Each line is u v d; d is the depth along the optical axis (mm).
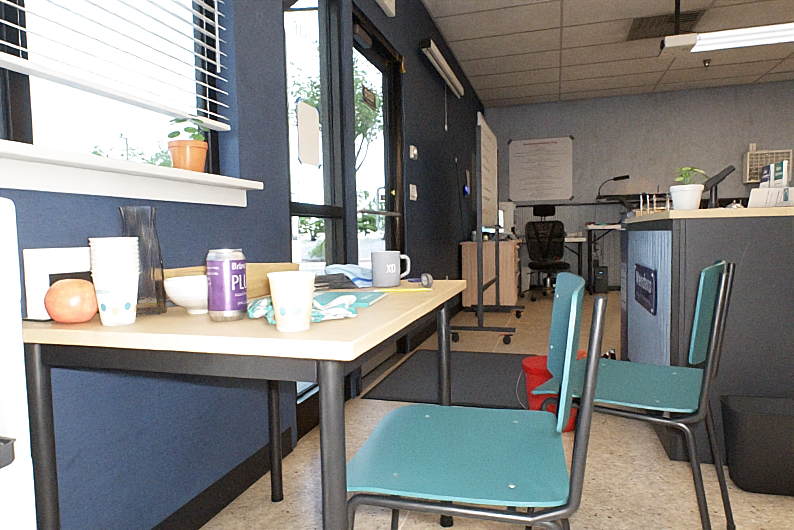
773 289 1834
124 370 1314
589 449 2087
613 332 4457
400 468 945
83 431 1200
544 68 6040
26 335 858
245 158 1827
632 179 7354
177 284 933
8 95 1119
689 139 7113
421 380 3084
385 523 1583
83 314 888
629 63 5935
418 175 4121
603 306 771
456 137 5695
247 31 1839
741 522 1549
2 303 658
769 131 6835
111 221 1276
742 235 1850
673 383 1436
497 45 5276
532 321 5086
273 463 1716
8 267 663
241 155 1803
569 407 835
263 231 1938
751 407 1840
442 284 1445
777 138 6814
